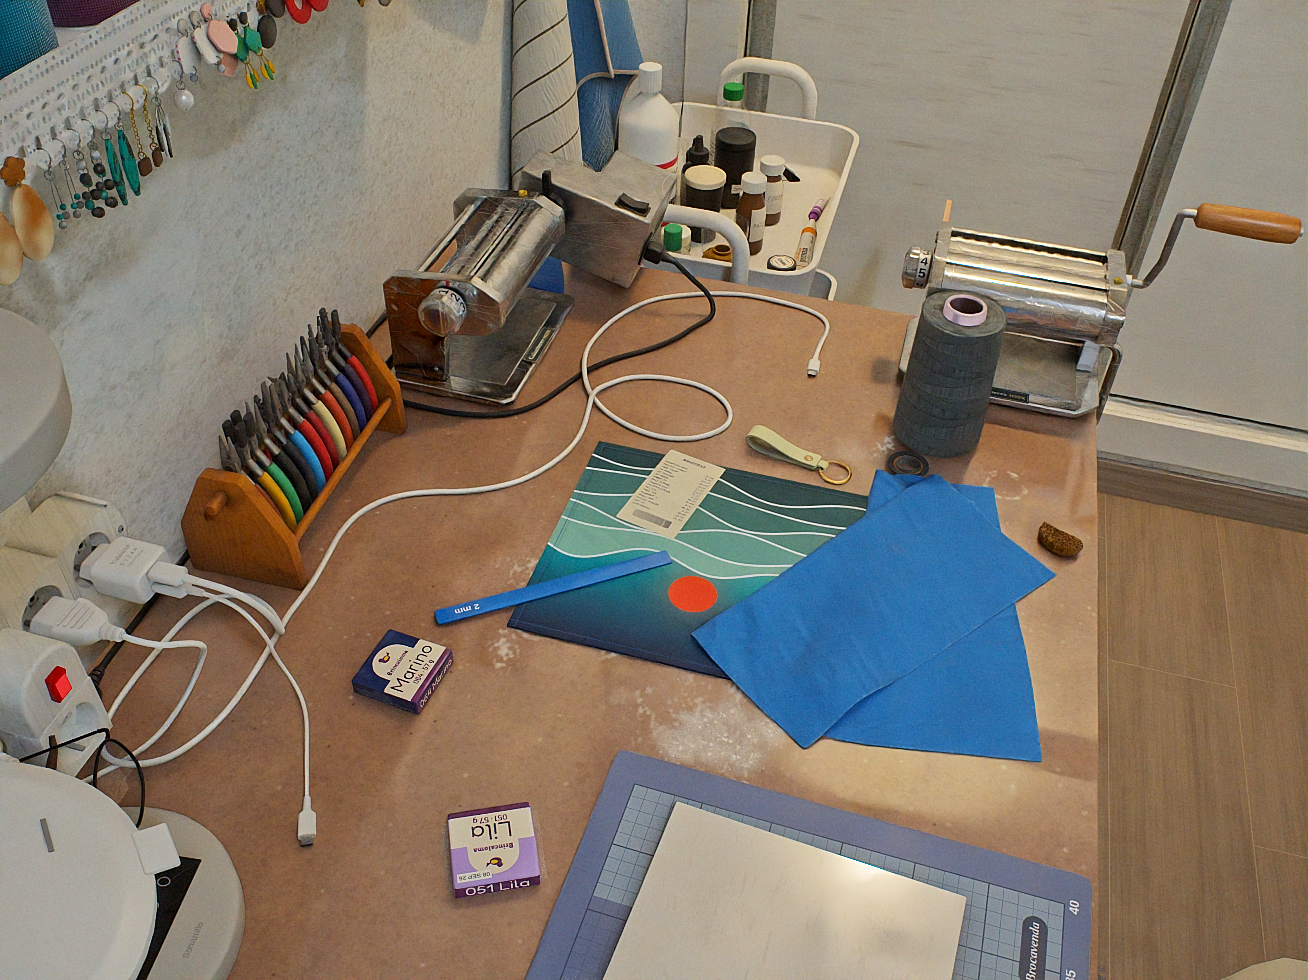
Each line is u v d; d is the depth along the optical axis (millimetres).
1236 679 1853
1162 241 1874
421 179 1301
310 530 995
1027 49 1777
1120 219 1907
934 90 1858
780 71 1671
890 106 1895
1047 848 787
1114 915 1542
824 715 855
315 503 957
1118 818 1655
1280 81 1670
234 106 931
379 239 1232
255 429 904
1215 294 1906
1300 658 1890
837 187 1547
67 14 650
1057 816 806
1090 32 1736
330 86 1069
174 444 948
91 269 808
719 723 858
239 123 943
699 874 754
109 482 876
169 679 871
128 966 507
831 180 1712
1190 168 1786
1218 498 2118
